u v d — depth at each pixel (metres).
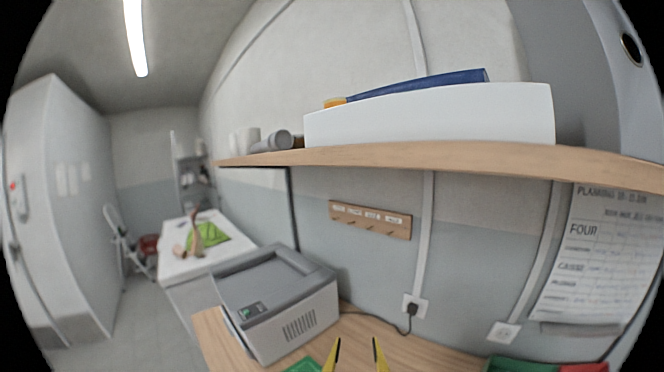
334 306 0.594
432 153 0.118
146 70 1.169
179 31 0.899
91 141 1.047
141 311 1.046
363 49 0.472
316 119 0.258
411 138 0.174
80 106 0.666
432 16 0.312
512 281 0.293
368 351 0.469
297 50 0.669
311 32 0.596
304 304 0.496
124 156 1.982
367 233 0.592
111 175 1.744
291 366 0.414
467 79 0.144
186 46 1.149
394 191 0.502
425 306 0.470
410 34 0.357
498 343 0.297
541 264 0.233
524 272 0.272
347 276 0.697
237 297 0.495
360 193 0.585
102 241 1.118
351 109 0.215
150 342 0.758
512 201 0.294
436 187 0.418
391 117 0.184
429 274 0.458
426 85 0.180
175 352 0.787
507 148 0.082
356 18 0.455
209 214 1.684
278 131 0.355
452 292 0.412
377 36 0.430
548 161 0.064
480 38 0.258
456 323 0.402
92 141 1.075
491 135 0.122
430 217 0.427
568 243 0.186
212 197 2.546
